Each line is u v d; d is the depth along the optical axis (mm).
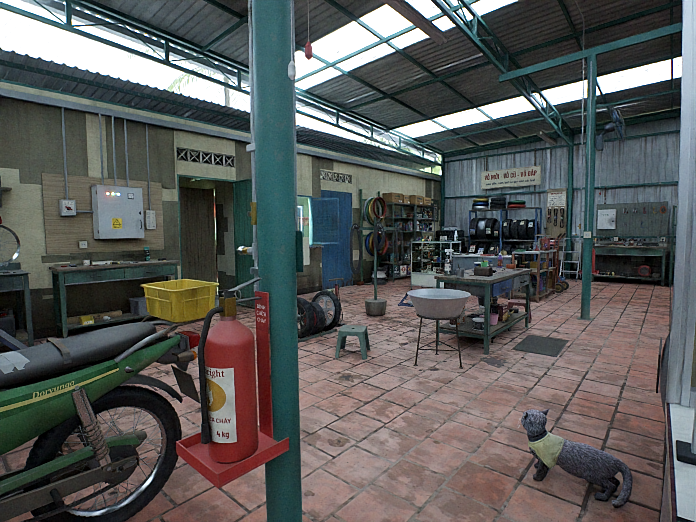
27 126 4214
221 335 941
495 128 9237
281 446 1007
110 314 4767
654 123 8267
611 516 1546
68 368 1256
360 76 6788
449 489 1756
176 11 4872
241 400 956
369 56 6071
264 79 1015
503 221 9883
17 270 4063
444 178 11581
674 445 660
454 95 7589
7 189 3941
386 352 3819
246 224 6087
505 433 2238
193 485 1796
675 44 5570
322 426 2359
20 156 4182
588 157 4919
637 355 3574
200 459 974
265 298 1053
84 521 1388
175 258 5594
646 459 1935
